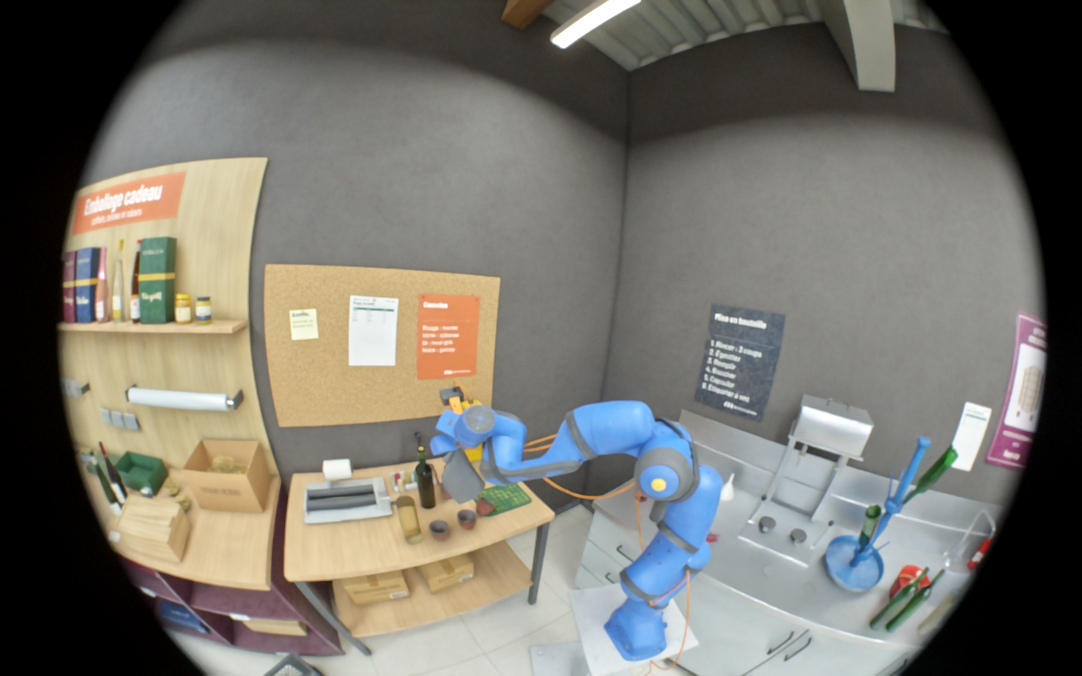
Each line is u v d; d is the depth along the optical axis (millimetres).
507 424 648
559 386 1769
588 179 1634
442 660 638
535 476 563
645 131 1664
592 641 451
